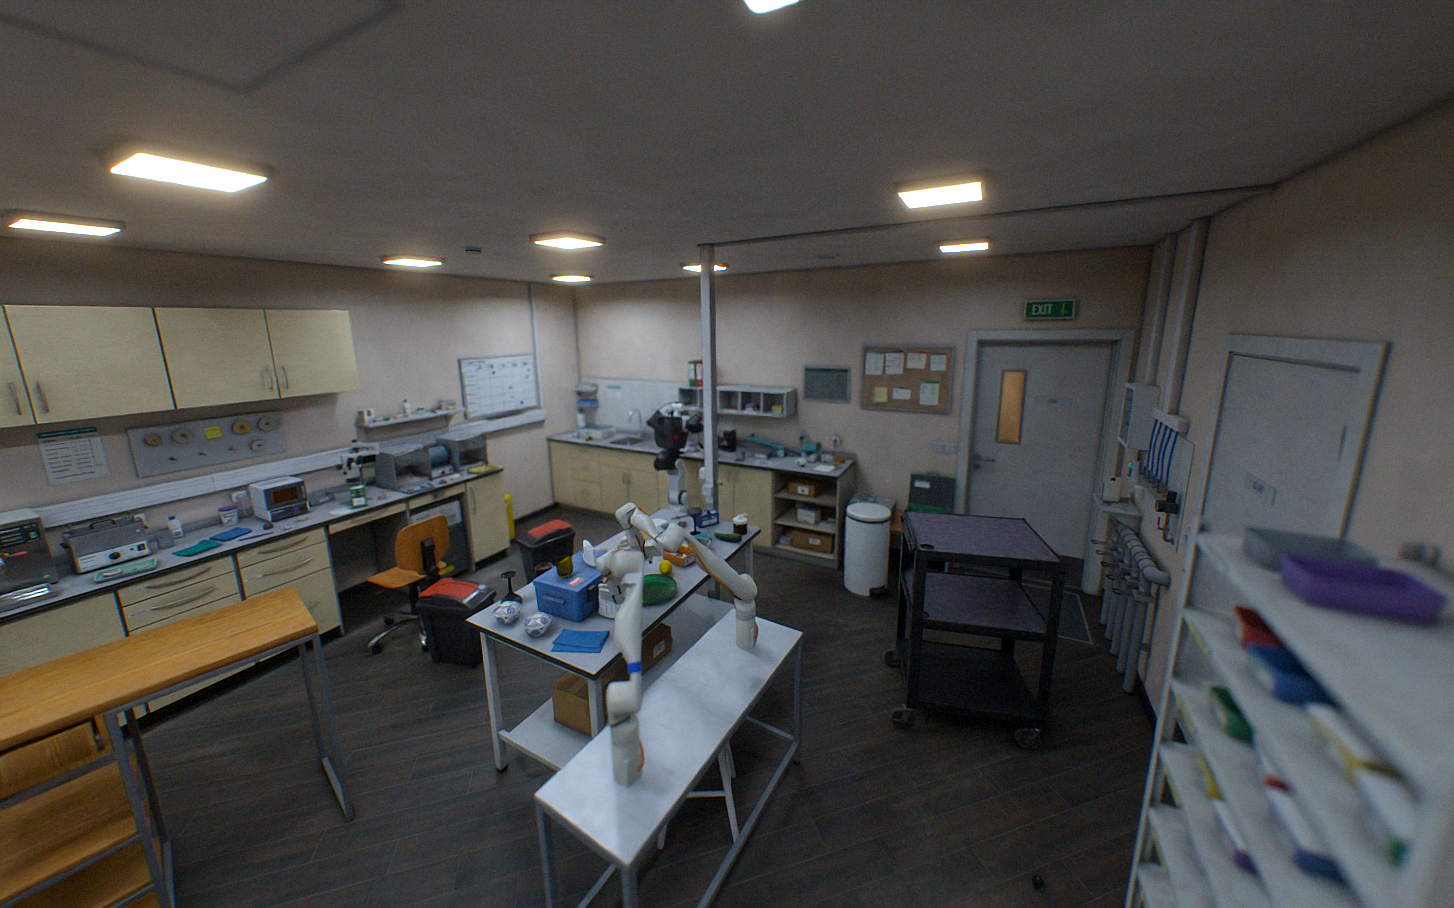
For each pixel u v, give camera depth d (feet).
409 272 14.389
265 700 9.825
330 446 12.993
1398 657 2.735
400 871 6.682
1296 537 3.863
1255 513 6.201
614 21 2.776
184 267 10.416
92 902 5.629
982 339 13.364
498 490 15.281
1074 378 12.754
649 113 3.981
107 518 9.763
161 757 8.540
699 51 3.093
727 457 16.107
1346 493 4.617
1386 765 2.667
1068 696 9.605
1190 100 3.897
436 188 5.998
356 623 12.366
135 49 2.976
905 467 14.930
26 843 5.579
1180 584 8.252
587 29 2.846
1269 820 3.281
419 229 8.424
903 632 10.439
